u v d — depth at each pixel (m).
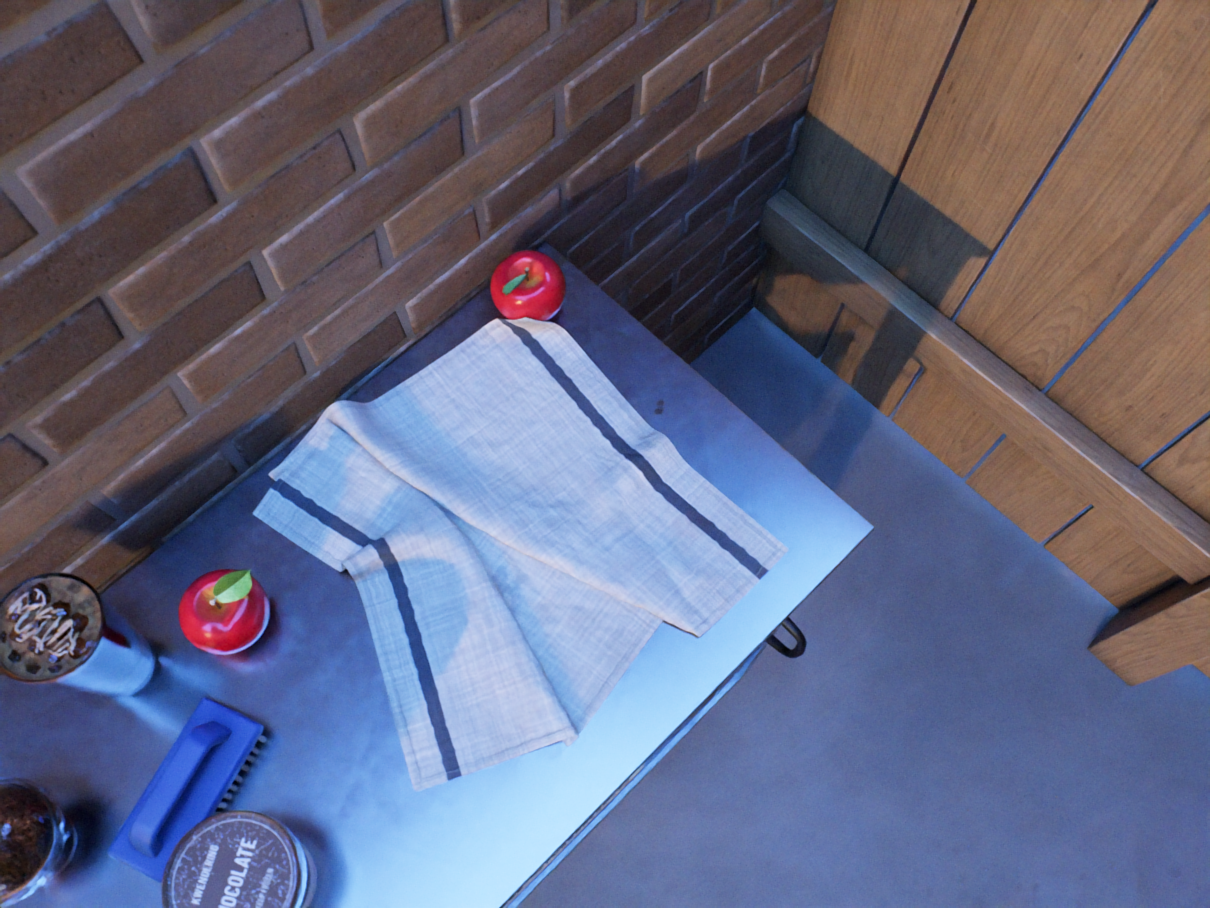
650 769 1.598
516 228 1.102
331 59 0.742
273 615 0.998
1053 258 1.302
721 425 1.079
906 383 1.730
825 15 1.293
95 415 0.824
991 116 1.221
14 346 0.718
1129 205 1.165
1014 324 1.438
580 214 1.189
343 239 0.897
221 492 1.045
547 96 0.978
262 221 0.808
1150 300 1.232
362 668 0.980
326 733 0.958
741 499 1.049
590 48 0.971
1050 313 1.372
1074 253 1.271
